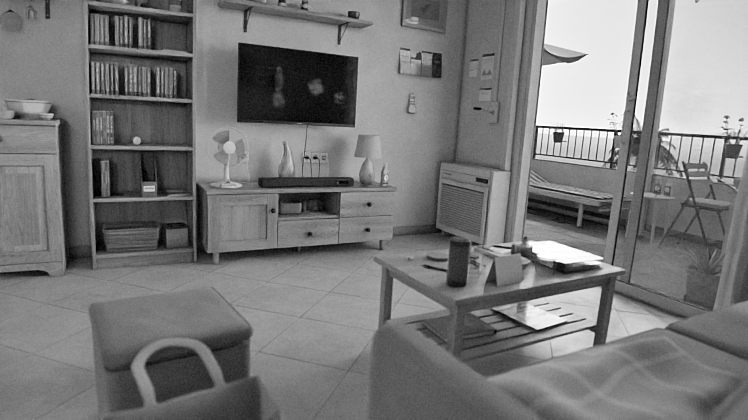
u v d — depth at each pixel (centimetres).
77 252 308.9
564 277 188.7
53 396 158.2
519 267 181.2
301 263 329.1
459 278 168.9
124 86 303.3
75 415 149.3
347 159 391.9
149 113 313.4
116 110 303.6
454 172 415.1
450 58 421.8
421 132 421.4
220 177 345.8
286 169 349.6
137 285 267.7
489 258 210.7
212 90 332.1
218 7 323.7
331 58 350.3
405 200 426.3
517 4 359.9
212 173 342.5
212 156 306.9
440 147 434.0
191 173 311.7
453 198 416.9
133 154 313.2
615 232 303.2
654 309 277.0
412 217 433.3
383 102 398.1
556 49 629.6
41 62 280.8
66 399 157.3
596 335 210.6
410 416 80.3
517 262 180.8
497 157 394.8
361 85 385.7
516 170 376.6
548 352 215.7
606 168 555.2
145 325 129.9
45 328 207.1
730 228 239.0
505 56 381.9
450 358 79.3
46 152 259.8
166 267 302.3
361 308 255.8
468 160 427.3
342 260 342.0
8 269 260.5
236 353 135.6
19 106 258.0
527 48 361.1
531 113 367.7
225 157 309.4
